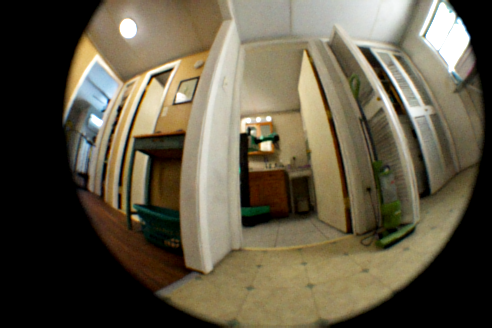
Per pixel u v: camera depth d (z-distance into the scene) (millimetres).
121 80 1670
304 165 2531
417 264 137
